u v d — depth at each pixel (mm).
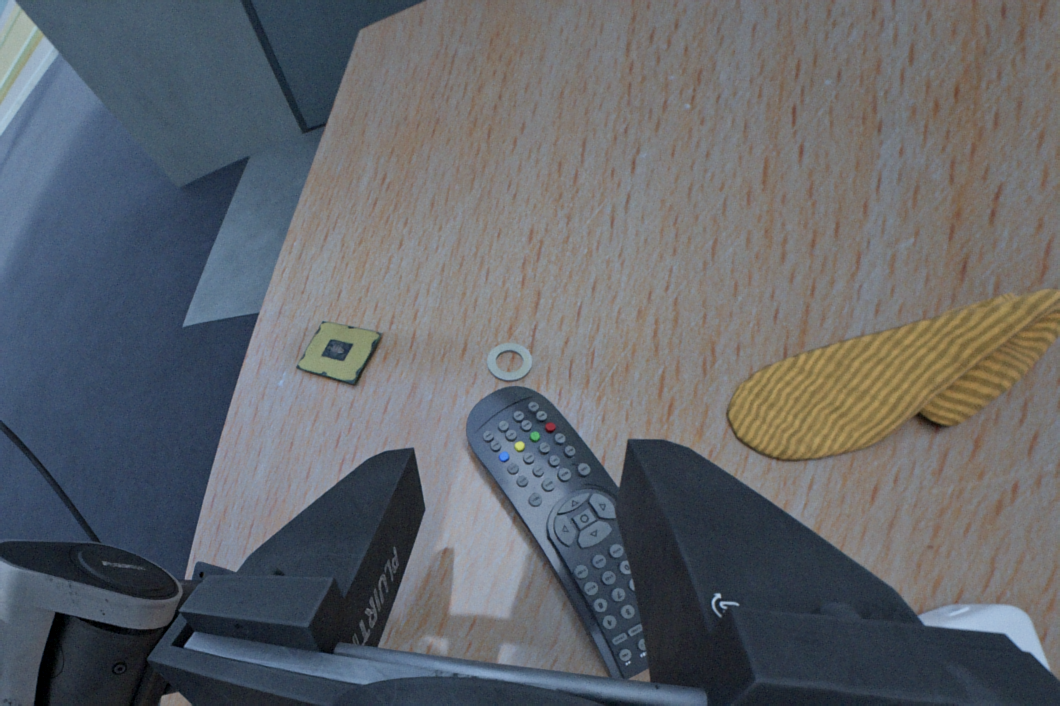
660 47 102
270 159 1109
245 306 1185
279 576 77
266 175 1122
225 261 1232
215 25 657
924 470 79
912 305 72
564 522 161
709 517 50
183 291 1358
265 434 270
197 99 920
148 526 1436
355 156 217
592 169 138
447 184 185
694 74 97
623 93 118
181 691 93
